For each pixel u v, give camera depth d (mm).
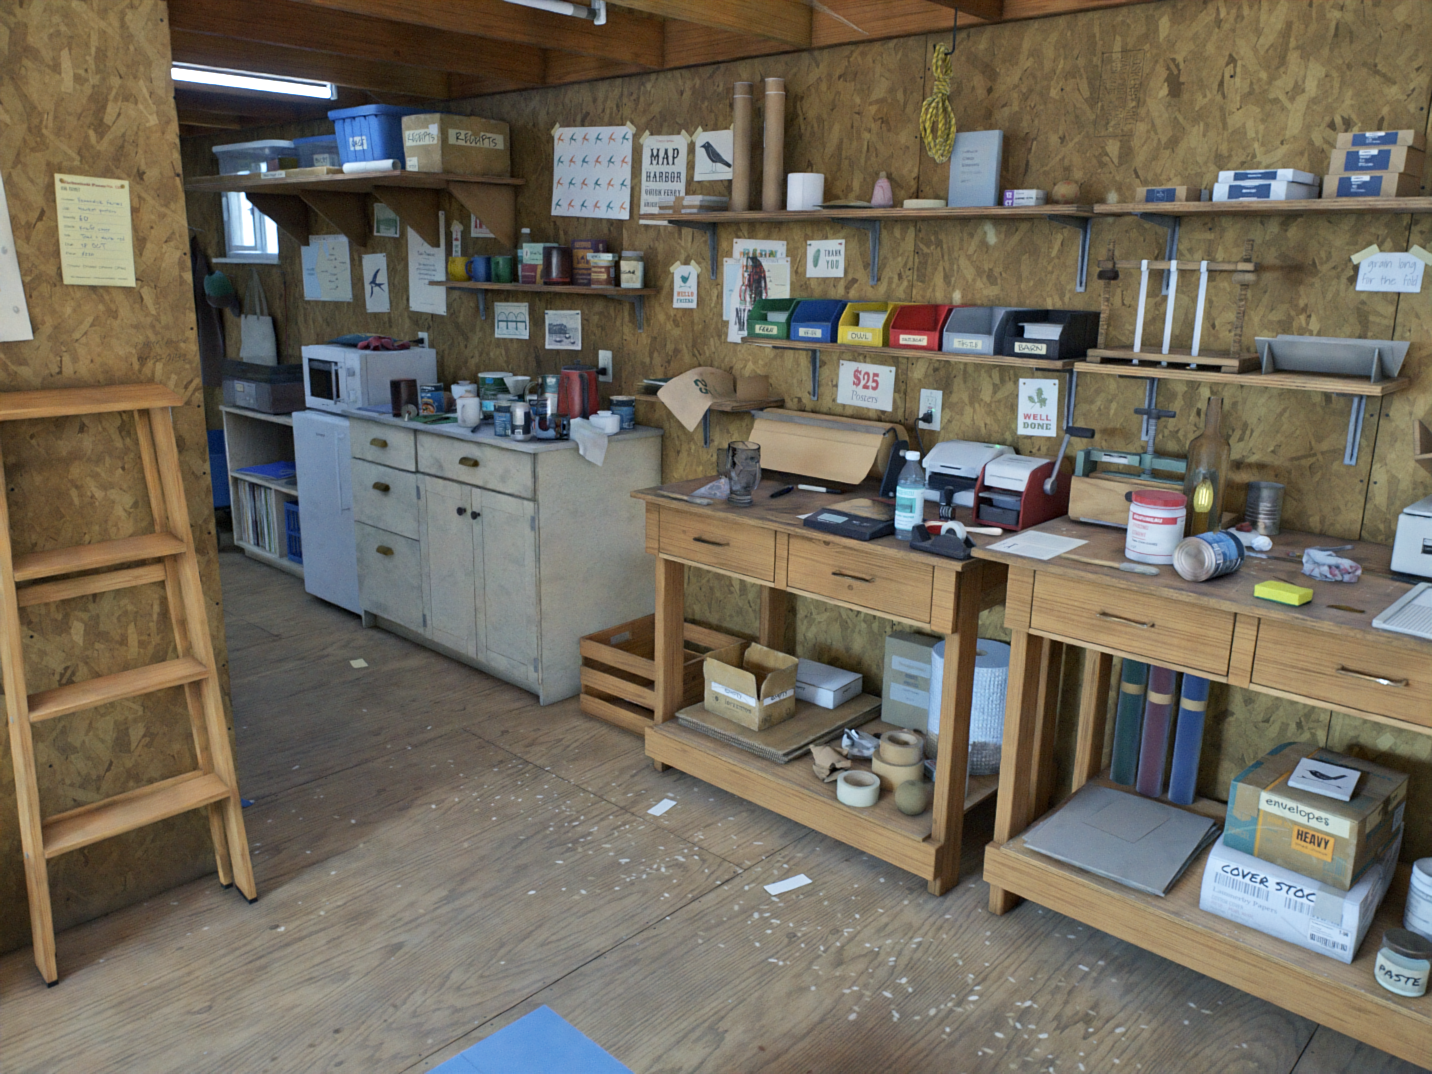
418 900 2632
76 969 2361
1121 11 2658
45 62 2172
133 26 2274
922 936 2523
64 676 2396
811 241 3387
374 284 5097
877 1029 2215
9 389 2225
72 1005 2248
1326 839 2135
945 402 3163
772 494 3024
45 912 2280
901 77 3087
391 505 4201
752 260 3555
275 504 5194
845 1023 2231
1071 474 2808
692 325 3784
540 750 3439
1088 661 2789
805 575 2746
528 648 3745
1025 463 2710
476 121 4076
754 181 3499
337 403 4529
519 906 2614
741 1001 2292
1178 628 2161
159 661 2542
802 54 3298
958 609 2505
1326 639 1982
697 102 3605
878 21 3065
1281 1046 2185
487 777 3256
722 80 3520
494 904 2621
